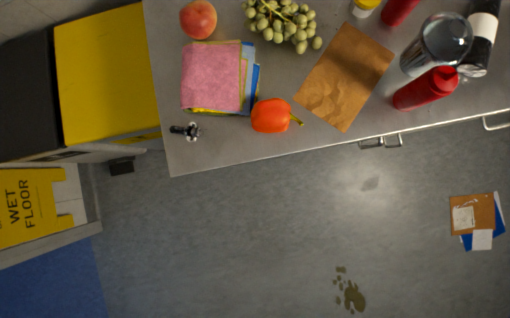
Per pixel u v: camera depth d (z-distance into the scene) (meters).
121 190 1.528
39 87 0.812
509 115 1.544
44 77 0.813
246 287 1.510
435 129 1.541
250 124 0.637
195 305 1.506
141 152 1.431
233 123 0.637
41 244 1.071
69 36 0.817
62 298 1.505
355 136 0.636
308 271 1.513
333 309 1.506
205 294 1.508
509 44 0.645
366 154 1.536
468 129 1.541
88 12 0.882
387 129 0.637
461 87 0.641
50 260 1.512
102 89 0.811
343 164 1.534
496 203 1.525
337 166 1.533
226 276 1.512
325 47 0.643
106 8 0.890
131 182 1.529
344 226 1.522
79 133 0.807
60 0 0.781
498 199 1.526
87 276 1.510
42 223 1.068
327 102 0.638
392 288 1.510
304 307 1.507
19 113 0.809
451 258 1.516
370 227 1.522
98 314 1.502
